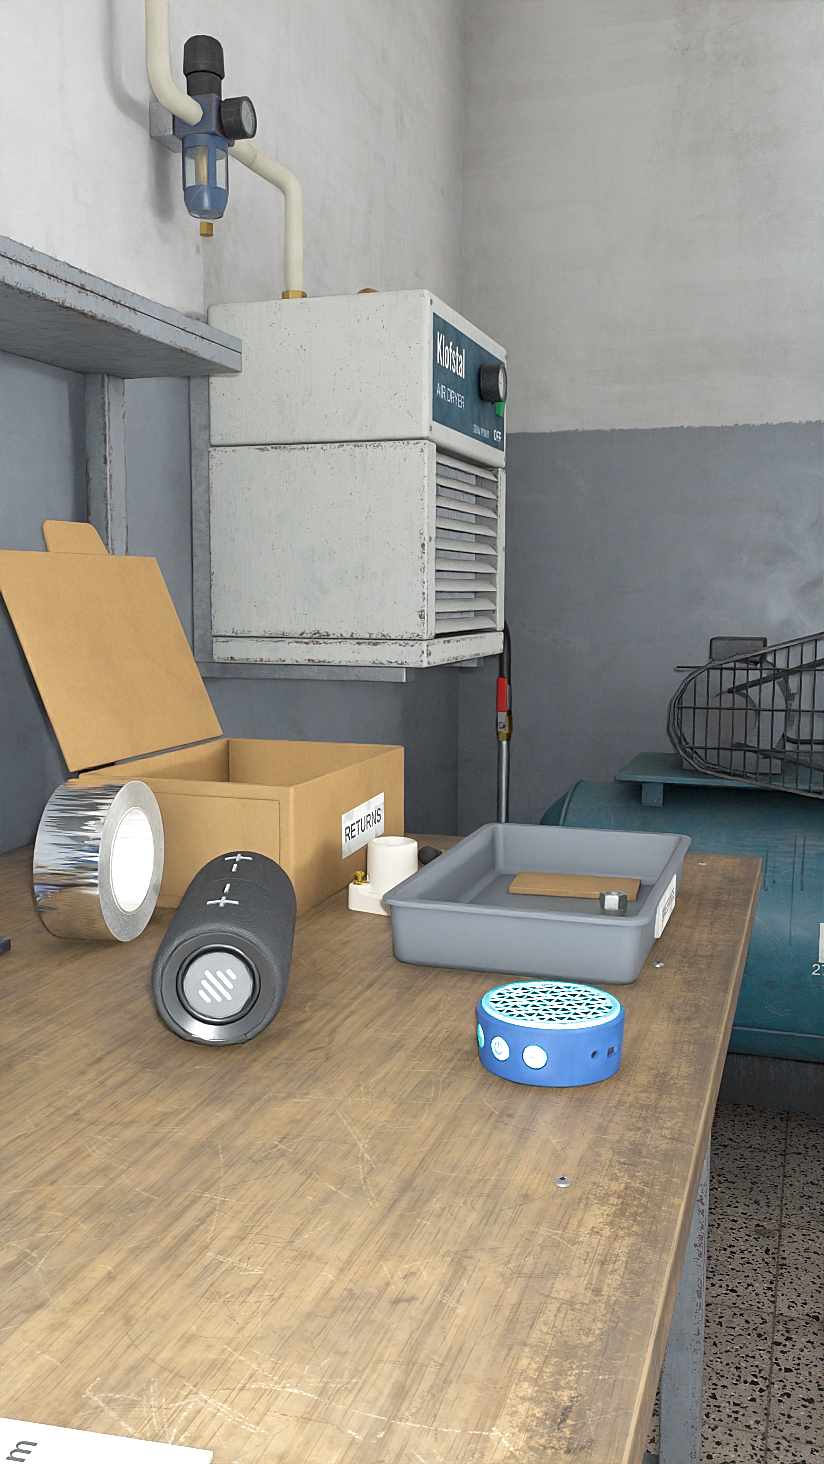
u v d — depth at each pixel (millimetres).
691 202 2597
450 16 2607
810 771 2109
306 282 1952
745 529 2635
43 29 1286
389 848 1019
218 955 705
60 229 1329
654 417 2668
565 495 2747
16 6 1243
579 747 2799
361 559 1549
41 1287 473
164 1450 380
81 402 1379
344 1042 731
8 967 873
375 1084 669
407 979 849
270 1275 482
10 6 1234
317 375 1541
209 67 1471
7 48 1232
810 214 2527
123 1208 534
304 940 943
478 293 2758
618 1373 423
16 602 1060
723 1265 2110
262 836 998
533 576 2789
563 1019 667
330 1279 479
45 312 1048
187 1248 502
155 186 1510
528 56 2668
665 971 869
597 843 1123
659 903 914
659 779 2221
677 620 2700
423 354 1496
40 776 1334
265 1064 696
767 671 2260
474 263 2753
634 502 2701
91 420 1355
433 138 2531
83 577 1171
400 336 1502
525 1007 686
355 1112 633
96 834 886
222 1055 709
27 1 1259
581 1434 392
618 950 826
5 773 1276
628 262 2650
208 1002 708
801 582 2611
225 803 1005
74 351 1219
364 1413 401
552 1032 654
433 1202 540
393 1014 779
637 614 2726
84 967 873
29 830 1319
